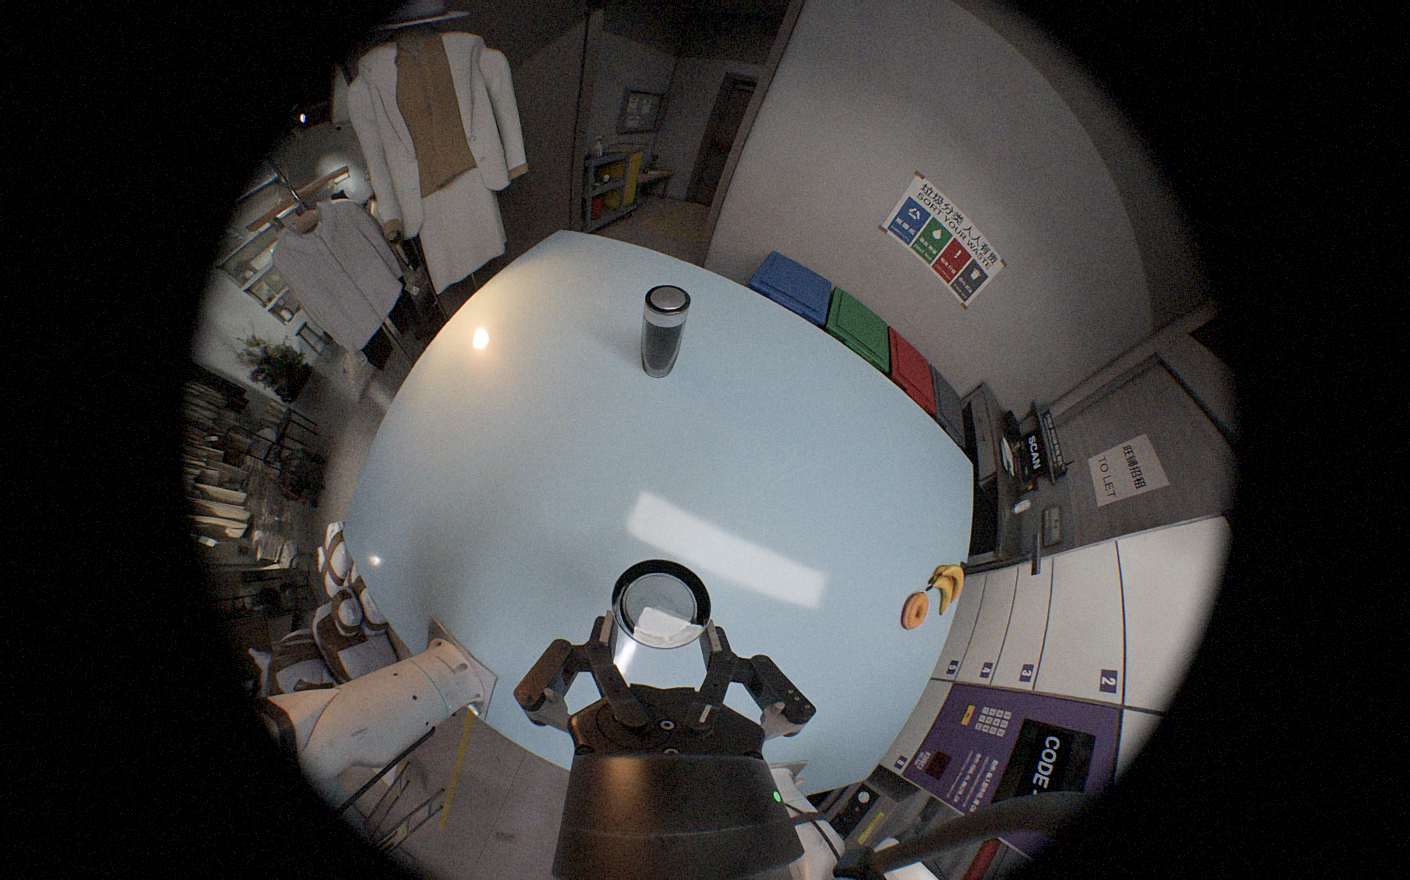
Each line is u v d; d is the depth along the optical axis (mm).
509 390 449
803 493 514
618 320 567
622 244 690
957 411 1086
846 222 872
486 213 492
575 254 636
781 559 457
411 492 296
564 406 469
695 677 339
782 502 498
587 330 540
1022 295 461
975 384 1089
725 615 399
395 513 256
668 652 352
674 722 65
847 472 556
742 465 507
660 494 455
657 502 448
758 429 542
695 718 65
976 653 388
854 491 543
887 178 545
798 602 431
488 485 376
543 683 65
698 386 547
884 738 264
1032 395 748
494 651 250
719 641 140
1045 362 541
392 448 297
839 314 1028
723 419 533
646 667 331
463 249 534
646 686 88
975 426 1042
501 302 519
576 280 593
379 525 216
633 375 524
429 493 318
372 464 249
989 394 979
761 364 606
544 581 349
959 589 444
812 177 736
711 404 539
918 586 490
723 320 633
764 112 474
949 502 620
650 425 495
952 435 1004
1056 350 426
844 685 361
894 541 522
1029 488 650
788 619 414
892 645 415
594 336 538
